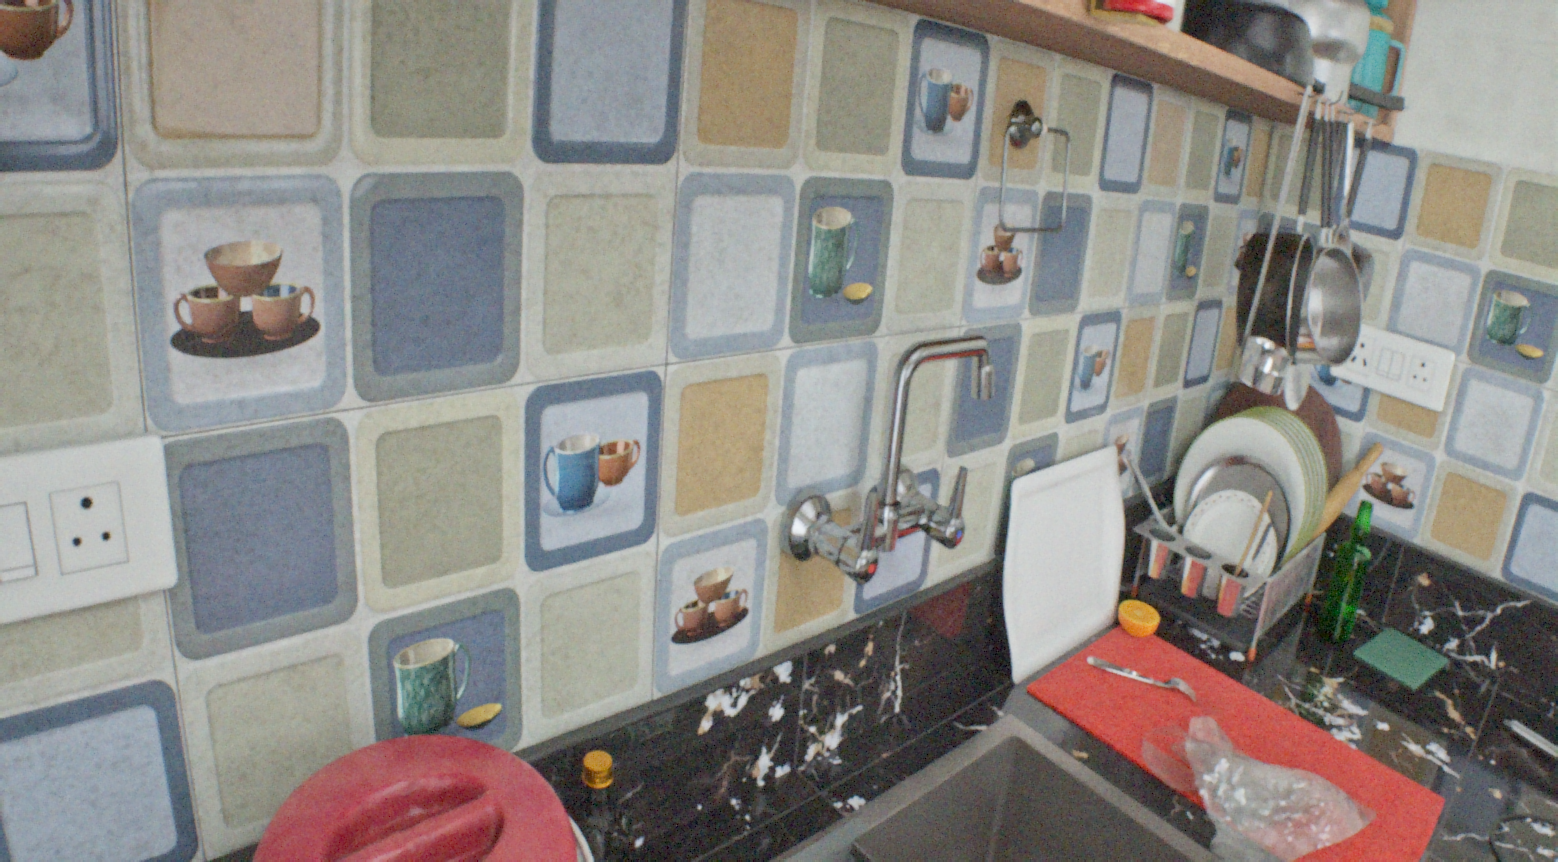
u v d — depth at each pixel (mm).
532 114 709
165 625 603
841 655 1128
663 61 778
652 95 779
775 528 1014
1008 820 1247
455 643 777
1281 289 1199
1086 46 990
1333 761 1207
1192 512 1620
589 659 884
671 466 894
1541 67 1340
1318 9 1252
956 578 1280
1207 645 1491
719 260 874
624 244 799
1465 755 1244
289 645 672
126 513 562
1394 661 1479
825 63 901
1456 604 1515
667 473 893
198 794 645
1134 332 1493
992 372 1074
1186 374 1686
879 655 1183
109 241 526
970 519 1279
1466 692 1411
